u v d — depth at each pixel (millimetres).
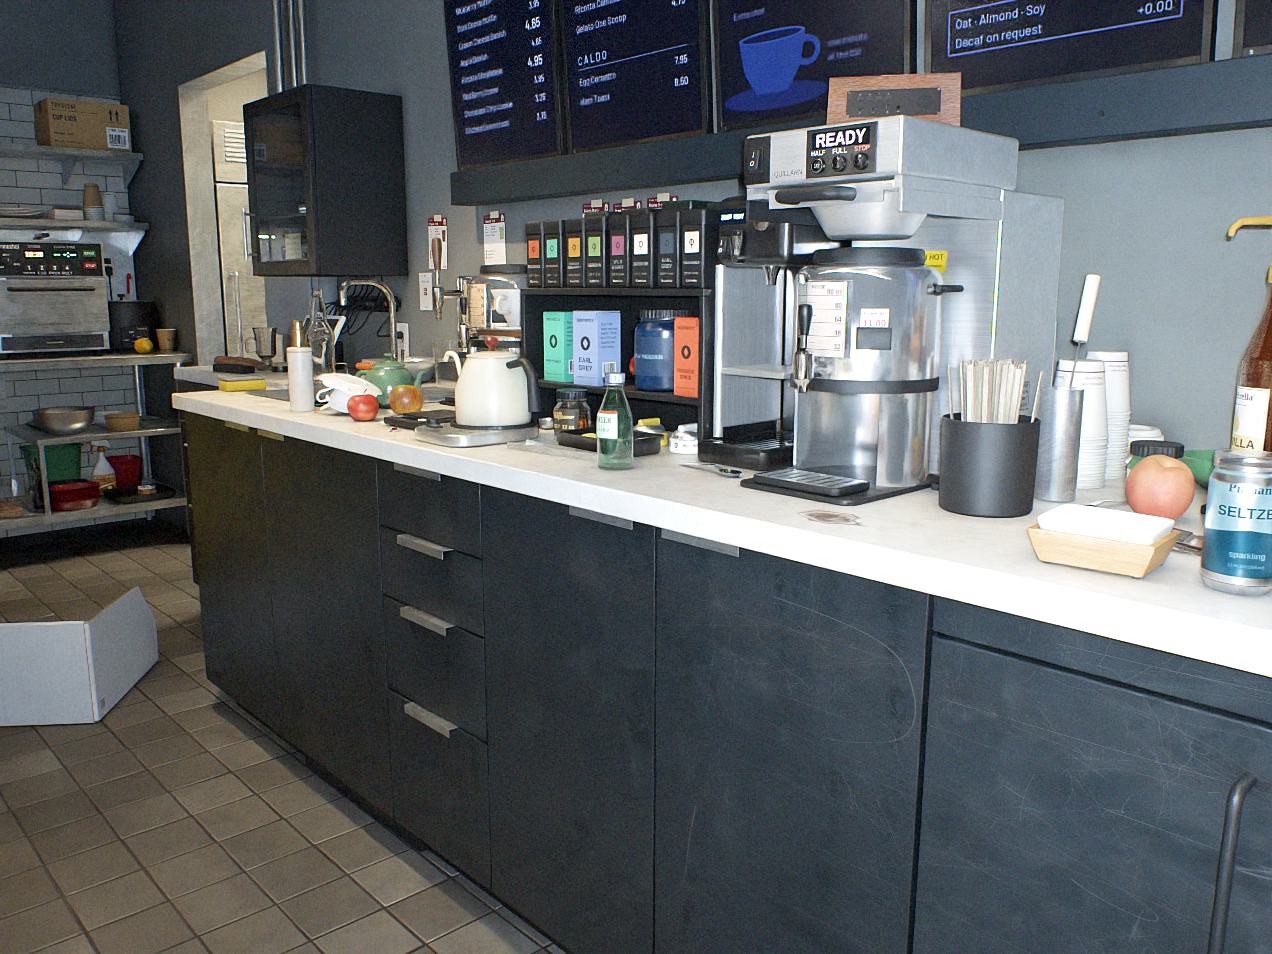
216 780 2528
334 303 3429
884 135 1257
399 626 2020
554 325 1975
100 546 4821
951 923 1145
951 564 1056
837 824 1252
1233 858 875
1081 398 1330
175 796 2449
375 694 2133
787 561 1259
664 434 1826
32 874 2113
